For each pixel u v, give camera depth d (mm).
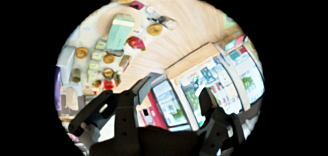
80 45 204
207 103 67
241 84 1287
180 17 775
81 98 1535
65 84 268
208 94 71
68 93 281
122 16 132
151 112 3016
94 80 357
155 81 3204
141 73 2212
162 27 315
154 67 2145
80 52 242
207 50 1595
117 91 2785
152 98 3178
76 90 384
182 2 448
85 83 506
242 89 1262
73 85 327
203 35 1288
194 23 921
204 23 907
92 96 2196
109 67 498
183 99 2440
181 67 2108
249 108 1016
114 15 147
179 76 2205
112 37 160
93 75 316
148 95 3122
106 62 409
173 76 2265
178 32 1129
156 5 175
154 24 289
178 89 2560
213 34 1256
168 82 2806
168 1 437
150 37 387
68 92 284
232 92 1542
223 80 1737
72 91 317
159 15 243
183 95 2473
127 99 56
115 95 64
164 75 2924
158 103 3065
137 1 118
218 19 715
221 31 1115
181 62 2104
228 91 1630
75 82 329
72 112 1089
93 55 268
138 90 68
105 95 56
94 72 319
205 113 66
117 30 145
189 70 1998
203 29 1088
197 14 688
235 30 940
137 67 1858
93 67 305
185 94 2533
